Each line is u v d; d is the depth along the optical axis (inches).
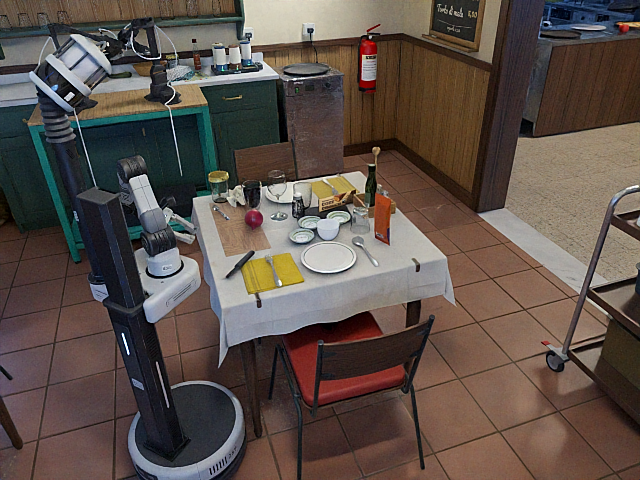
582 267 117.69
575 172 163.51
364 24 157.71
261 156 102.80
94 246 52.43
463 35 131.48
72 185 52.50
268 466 75.42
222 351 63.90
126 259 52.65
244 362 70.33
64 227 117.64
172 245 58.71
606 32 183.75
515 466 74.60
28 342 99.62
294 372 68.86
